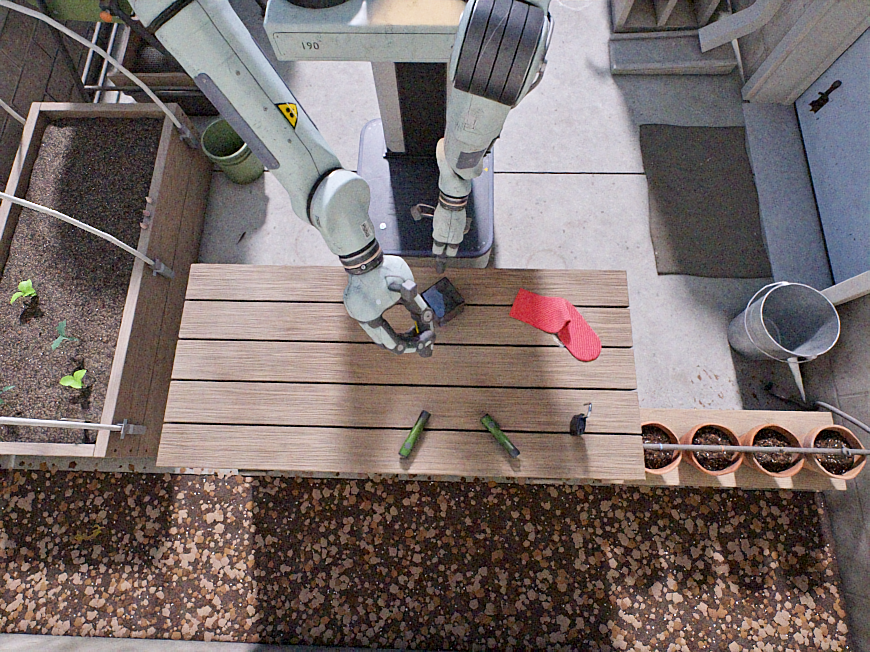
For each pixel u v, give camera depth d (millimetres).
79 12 1518
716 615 1455
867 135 1595
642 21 2051
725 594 1471
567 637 1452
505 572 1504
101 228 1577
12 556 1557
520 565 1510
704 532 1521
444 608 1483
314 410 1116
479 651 1447
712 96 1975
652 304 1735
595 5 2123
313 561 1529
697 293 1742
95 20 1545
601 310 1165
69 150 1667
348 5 825
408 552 1528
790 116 1932
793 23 1734
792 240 1785
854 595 1436
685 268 1764
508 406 1107
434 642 1457
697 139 1914
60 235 1573
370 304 642
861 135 1618
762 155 1888
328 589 1506
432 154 1616
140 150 1660
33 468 1633
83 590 1524
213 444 1101
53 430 1406
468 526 1546
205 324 1182
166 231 1622
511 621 1466
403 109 1413
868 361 1403
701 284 1751
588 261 1788
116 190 1618
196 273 1220
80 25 1996
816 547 1502
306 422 1109
